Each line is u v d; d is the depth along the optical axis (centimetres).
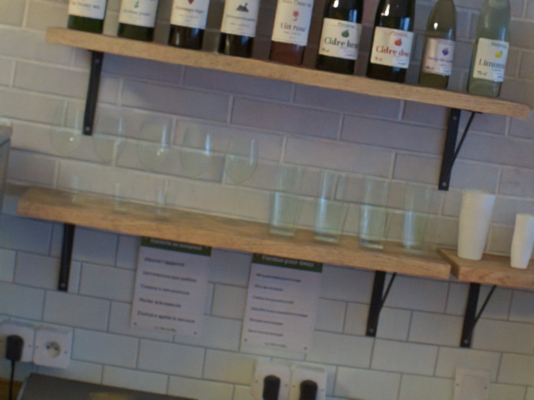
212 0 283.7
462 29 294.2
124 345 281.4
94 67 265.1
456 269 273.6
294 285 287.8
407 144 292.5
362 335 291.4
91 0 263.0
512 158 297.1
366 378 291.8
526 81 297.2
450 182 294.5
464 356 295.9
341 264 265.9
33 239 277.1
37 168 277.3
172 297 282.8
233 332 285.9
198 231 260.3
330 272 289.7
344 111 289.7
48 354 275.5
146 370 282.4
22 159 276.6
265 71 262.1
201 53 259.6
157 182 282.4
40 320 277.7
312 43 288.0
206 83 283.9
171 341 283.4
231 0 271.5
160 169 282.4
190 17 267.1
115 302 280.9
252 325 286.2
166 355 283.2
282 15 271.4
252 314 286.2
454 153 286.6
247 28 271.7
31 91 276.7
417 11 292.2
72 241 278.3
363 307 291.3
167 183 282.8
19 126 276.3
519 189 297.6
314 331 289.3
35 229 277.2
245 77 285.5
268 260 286.6
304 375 284.9
